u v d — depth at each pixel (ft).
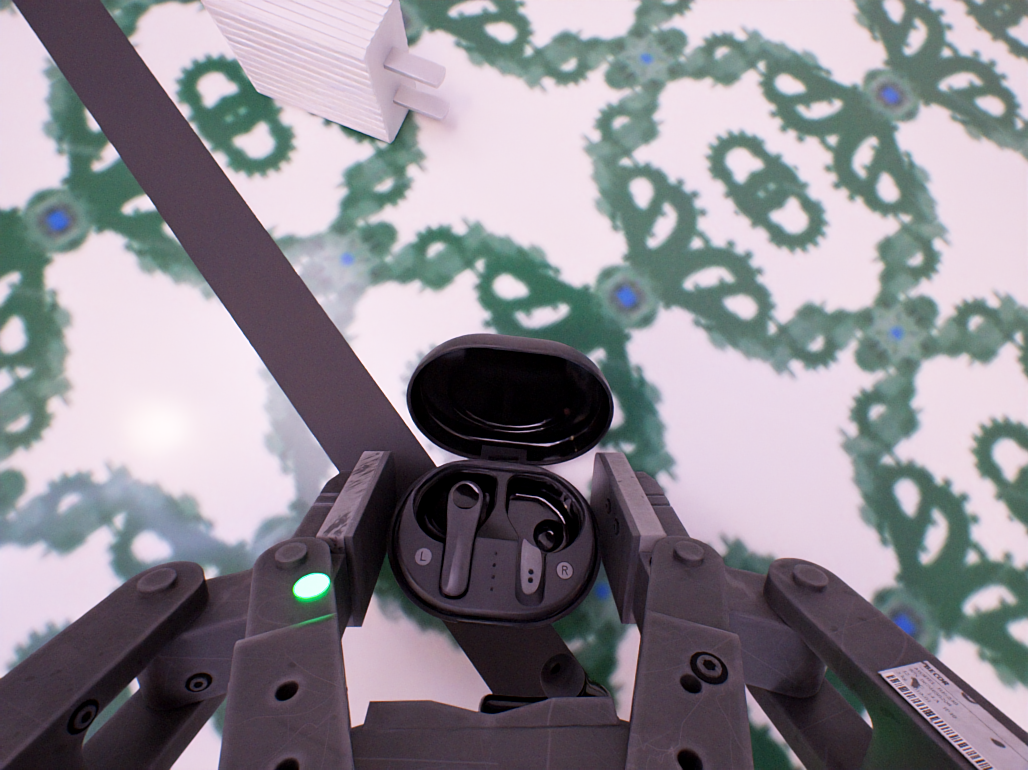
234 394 0.448
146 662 0.218
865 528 0.456
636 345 0.476
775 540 0.450
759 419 0.470
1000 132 0.543
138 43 0.507
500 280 0.481
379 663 0.414
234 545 0.424
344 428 0.447
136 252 0.467
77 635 0.216
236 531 0.427
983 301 0.505
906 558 0.453
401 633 0.419
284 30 0.398
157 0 0.517
